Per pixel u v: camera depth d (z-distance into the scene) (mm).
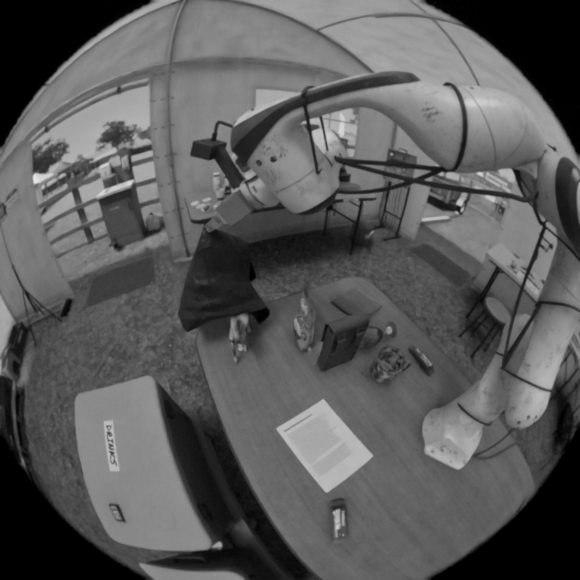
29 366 949
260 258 2378
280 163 243
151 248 2528
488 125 99
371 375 599
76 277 2031
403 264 2431
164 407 549
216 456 867
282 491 355
